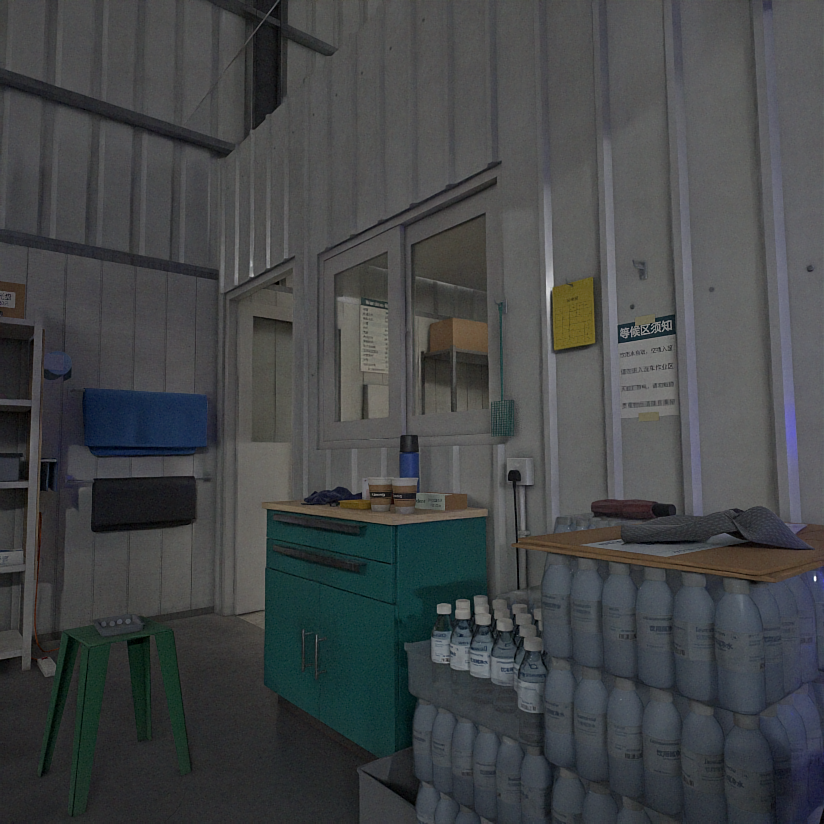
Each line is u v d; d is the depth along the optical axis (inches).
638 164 68.96
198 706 98.39
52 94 142.82
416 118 100.54
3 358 132.73
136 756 82.03
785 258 56.79
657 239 66.82
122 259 149.28
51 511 136.56
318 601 86.59
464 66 92.10
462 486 88.80
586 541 41.62
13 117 139.55
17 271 135.41
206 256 166.00
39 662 117.32
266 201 141.78
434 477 93.62
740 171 60.30
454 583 79.55
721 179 61.71
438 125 96.24
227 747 84.32
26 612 116.91
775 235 56.96
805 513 54.74
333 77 121.88
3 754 82.96
